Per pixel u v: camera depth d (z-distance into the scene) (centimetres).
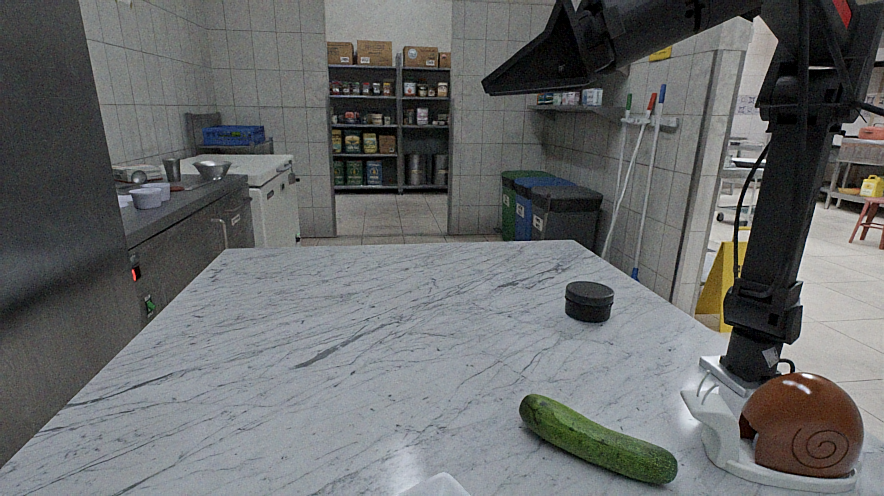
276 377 63.5
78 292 87.5
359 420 55.1
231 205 209.5
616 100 312.3
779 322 56.6
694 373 66.3
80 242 88.4
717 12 32.1
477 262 112.7
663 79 260.5
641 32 32.8
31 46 77.1
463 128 427.1
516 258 116.3
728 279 261.9
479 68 413.0
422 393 60.5
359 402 58.5
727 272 261.5
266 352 69.9
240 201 223.2
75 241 87.0
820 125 50.0
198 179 215.9
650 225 276.4
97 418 54.6
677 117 249.0
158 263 139.8
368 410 56.9
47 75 80.7
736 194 718.9
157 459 48.5
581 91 365.6
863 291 330.2
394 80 658.5
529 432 53.6
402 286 96.7
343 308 85.6
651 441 52.4
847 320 282.9
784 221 54.7
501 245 127.2
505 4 399.9
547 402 51.5
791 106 51.0
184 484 45.4
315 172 421.4
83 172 89.8
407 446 51.0
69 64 86.5
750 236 57.9
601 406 58.5
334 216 435.7
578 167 374.5
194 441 51.2
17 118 73.7
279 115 402.7
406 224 497.2
